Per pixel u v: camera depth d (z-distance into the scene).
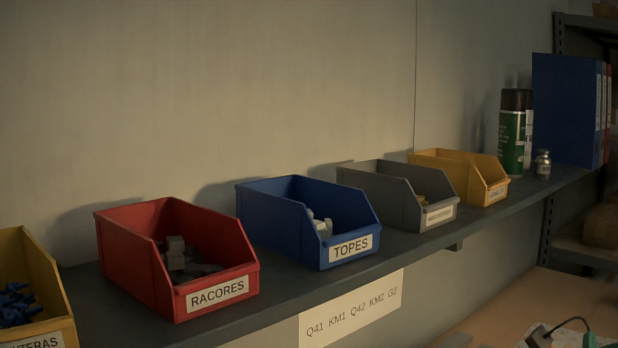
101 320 0.456
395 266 0.644
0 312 0.380
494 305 1.413
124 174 0.637
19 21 0.495
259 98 0.773
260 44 0.757
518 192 0.984
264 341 0.815
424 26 1.048
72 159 0.582
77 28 0.555
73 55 0.559
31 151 0.540
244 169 0.775
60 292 0.392
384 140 1.006
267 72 0.776
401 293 1.081
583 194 2.203
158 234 0.620
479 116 1.278
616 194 2.067
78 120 0.579
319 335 0.910
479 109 1.273
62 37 0.543
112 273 0.544
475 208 0.868
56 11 0.529
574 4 1.835
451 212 0.791
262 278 0.575
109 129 0.612
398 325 1.097
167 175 0.683
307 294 0.537
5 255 0.477
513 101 1.083
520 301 1.427
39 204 0.557
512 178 1.116
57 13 0.531
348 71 0.902
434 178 0.822
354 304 0.969
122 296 0.512
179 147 0.689
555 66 1.244
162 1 0.631
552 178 1.121
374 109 0.970
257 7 0.741
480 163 0.973
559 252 1.729
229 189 0.761
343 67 0.892
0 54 0.486
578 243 1.767
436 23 1.079
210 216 0.568
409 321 1.128
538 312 1.346
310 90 0.845
